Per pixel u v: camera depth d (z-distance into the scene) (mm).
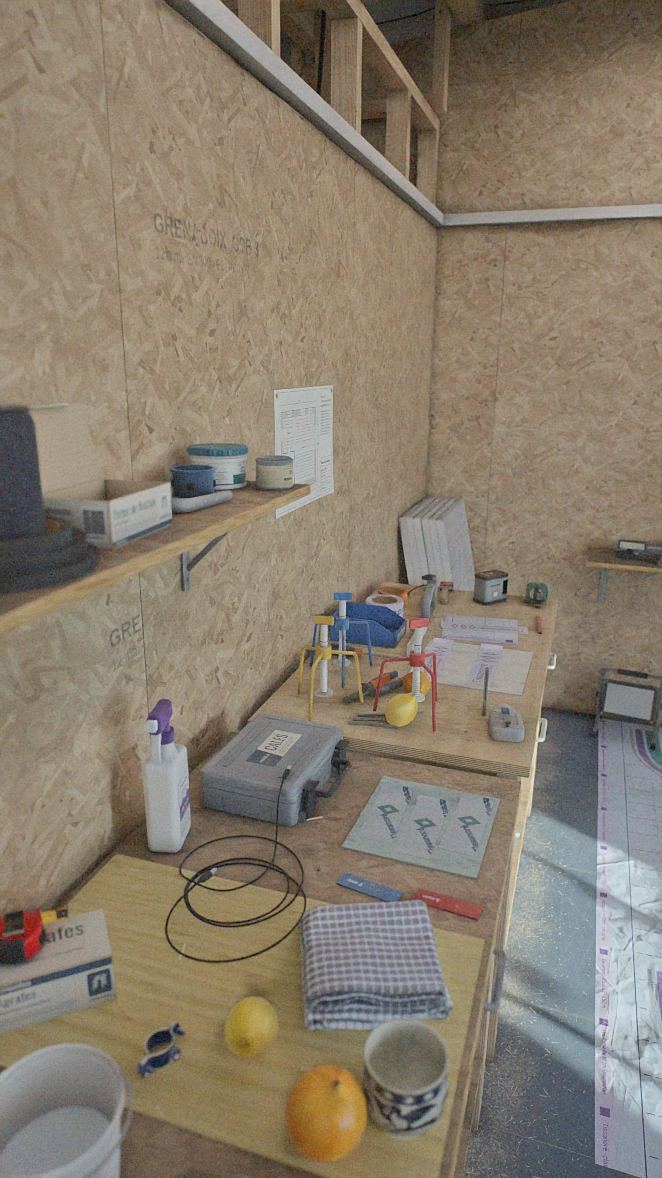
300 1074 861
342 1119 742
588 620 3432
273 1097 834
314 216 1855
